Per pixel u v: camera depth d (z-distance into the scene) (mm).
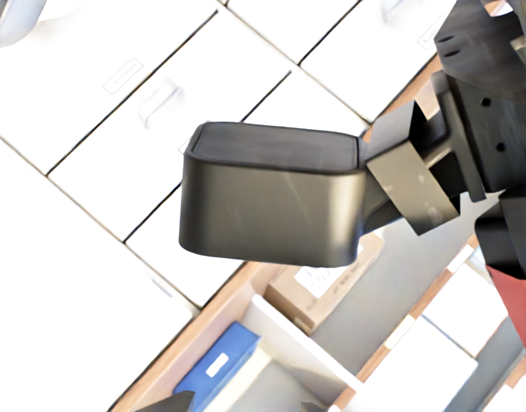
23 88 2477
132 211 2415
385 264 2921
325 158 332
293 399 2767
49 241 2367
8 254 2345
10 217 2373
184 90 2530
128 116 2489
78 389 2270
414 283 2914
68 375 2277
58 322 2311
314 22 2636
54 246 2365
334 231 323
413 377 2658
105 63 2526
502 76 278
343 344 2832
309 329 2716
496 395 2629
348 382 2591
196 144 335
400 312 2882
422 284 2916
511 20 333
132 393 2271
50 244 2365
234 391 2753
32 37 2523
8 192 2391
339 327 2846
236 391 2754
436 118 343
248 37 2598
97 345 2306
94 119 2476
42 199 2396
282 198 321
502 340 2894
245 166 319
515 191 323
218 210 323
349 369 2812
